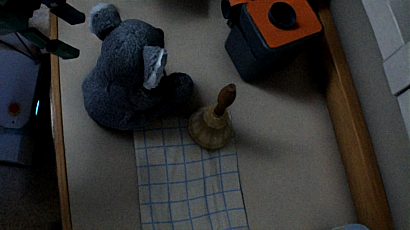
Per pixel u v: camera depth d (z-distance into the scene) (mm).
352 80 751
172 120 723
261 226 693
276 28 673
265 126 759
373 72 690
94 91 642
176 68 762
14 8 412
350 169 740
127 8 784
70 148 671
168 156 700
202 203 685
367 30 691
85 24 754
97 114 653
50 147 1542
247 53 714
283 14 729
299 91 799
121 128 663
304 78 812
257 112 765
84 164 668
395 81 196
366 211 700
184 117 730
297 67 818
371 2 209
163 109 707
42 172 1503
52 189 1490
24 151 1378
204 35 798
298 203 721
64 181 651
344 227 630
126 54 556
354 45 735
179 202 677
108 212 650
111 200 657
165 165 694
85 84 661
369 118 716
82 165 666
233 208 693
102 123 666
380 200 679
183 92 687
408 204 630
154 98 649
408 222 632
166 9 801
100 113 649
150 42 569
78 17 525
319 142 771
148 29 574
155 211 664
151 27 593
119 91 623
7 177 1467
